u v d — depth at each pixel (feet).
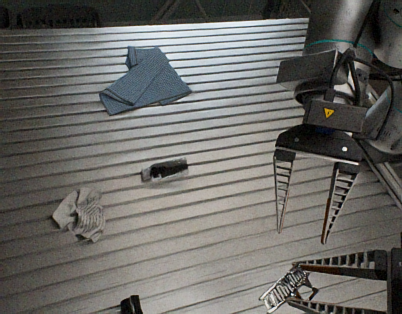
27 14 6.821
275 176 1.813
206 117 3.435
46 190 2.789
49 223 2.602
